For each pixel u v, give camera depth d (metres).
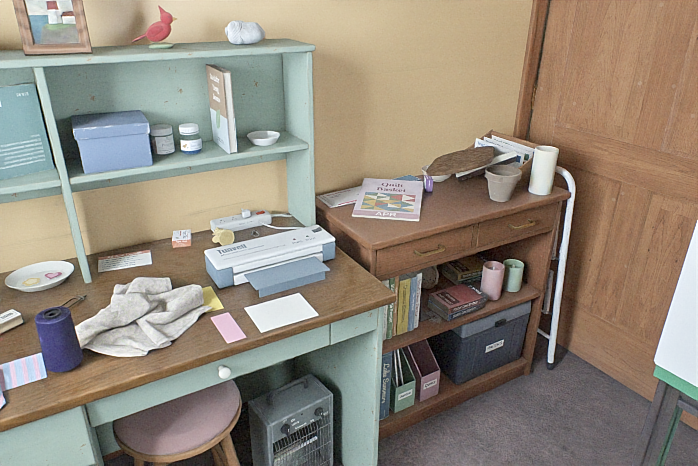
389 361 1.788
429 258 1.658
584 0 1.941
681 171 1.784
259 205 1.756
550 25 2.069
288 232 1.487
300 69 1.486
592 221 2.103
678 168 1.789
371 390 1.496
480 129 2.128
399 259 1.594
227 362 1.186
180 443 1.284
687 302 1.038
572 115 2.075
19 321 1.197
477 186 1.907
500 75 2.074
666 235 1.873
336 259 1.492
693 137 1.731
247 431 1.929
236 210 1.721
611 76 1.912
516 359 2.177
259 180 1.723
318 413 1.603
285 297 1.310
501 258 2.185
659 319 1.964
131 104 1.412
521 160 1.885
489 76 2.048
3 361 1.092
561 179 2.180
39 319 1.016
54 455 1.039
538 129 2.219
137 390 1.098
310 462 1.753
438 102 1.971
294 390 1.635
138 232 1.588
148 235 1.606
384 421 1.876
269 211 1.784
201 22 1.459
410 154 1.996
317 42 1.647
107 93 1.374
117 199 1.522
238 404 1.415
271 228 1.671
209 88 1.475
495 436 1.920
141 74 1.397
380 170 1.953
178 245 1.548
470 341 1.966
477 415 2.009
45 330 1.009
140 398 1.108
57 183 1.248
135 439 1.291
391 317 1.730
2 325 1.168
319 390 1.636
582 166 2.086
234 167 1.663
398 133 1.932
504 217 1.765
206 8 1.453
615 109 1.926
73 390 1.018
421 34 1.825
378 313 1.370
